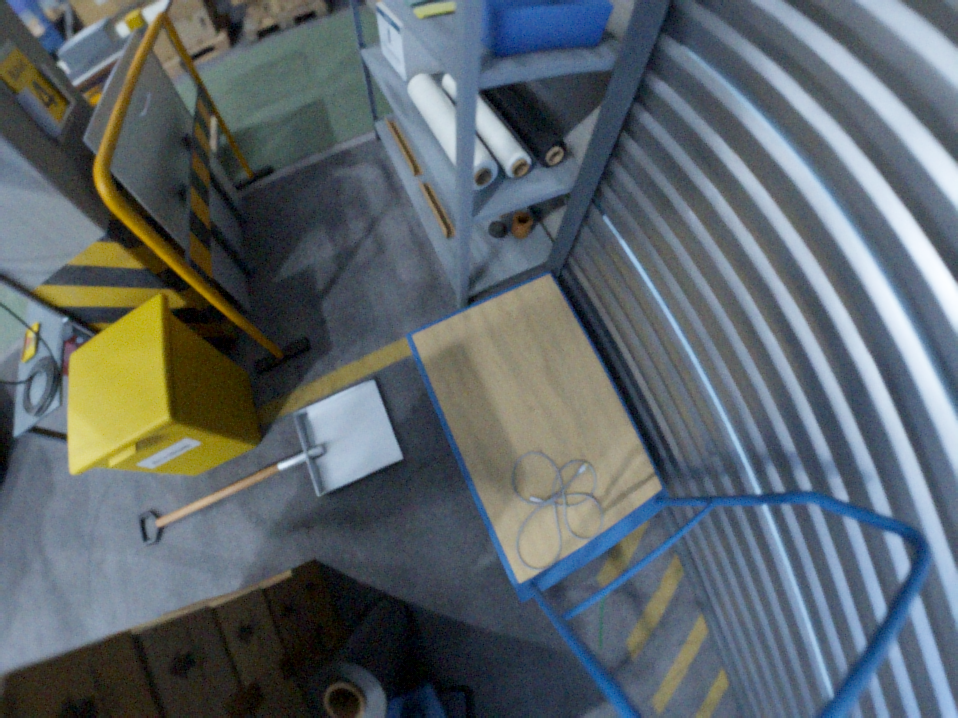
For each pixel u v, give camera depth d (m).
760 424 0.653
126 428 0.662
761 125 0.431
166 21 0.805
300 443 1.217
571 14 0.533
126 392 0.693
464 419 1.086
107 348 0.732
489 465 1.041
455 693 0.797
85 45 0.722
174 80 2.181
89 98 1.743
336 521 1.130
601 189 0.922
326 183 1.646
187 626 0.431
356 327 1.379
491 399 1.109
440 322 1.193
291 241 1.520
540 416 1.095
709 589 0.988
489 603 1.054
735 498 0.654
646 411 1.097
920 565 0.225
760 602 0.740
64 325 0.763
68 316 0.712
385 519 1.142
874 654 0.196
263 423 1.235
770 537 0.672
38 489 1.030
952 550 0.255
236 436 1.040
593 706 0.915
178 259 0.693
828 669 0.504
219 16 2.360
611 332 1.143
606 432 1.080
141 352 0.733
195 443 0.893
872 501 0.397
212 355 1.033
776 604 0.675
